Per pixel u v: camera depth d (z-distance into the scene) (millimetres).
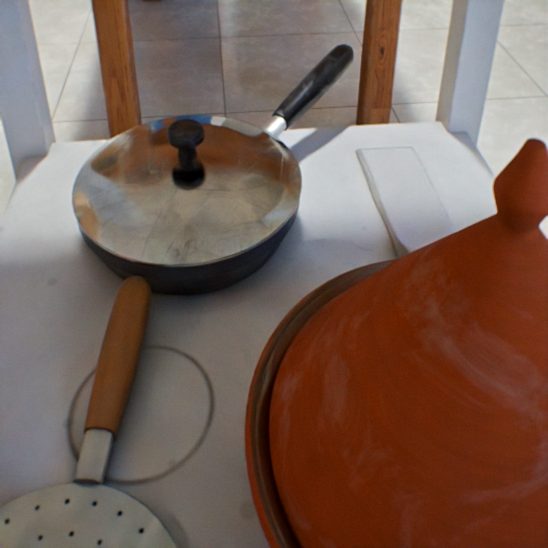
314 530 329
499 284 301
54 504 408
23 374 498
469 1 708
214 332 533
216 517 411
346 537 316
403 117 1117
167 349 519
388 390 320
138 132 655
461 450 295
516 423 291
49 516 402
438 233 628
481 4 712
